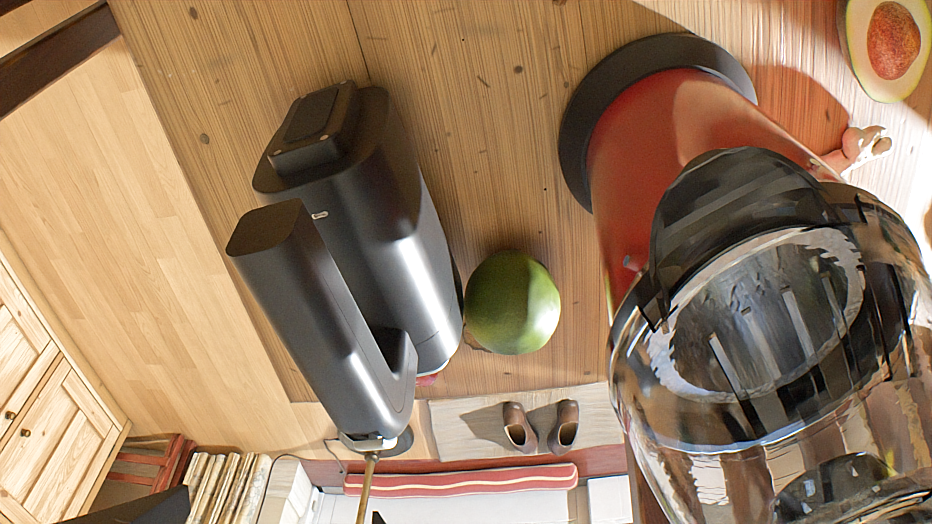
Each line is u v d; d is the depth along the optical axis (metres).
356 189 0.296
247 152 0.435
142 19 0.405
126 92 1.376
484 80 0.357
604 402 1.424
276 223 0.247
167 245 1.587
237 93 0.413
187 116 0.435
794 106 0.292
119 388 2.042
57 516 1.699
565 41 0.328
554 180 0.374
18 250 1.803
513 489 1.617
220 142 0.438
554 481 1.559
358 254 0.313
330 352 0.252
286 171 0.318
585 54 0.328
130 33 0.414
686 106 0.248
